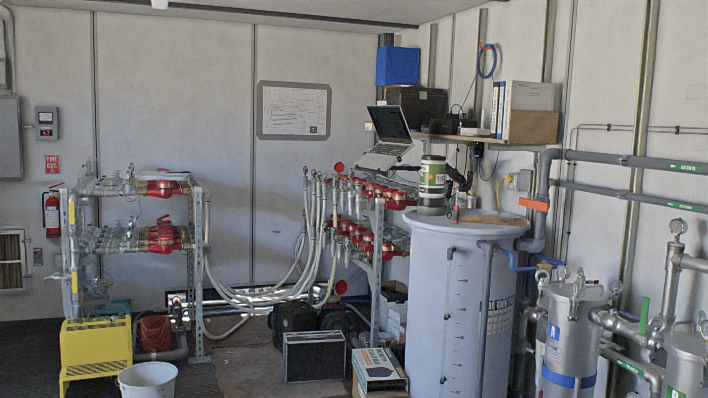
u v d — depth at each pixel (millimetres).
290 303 4087
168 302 4817
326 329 4079
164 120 4495
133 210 4517
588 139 2722
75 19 4174
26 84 4129
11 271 4257
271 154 4826
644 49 2366
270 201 4884
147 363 3189
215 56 4553
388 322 4374
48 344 4026
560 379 2356
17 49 4075
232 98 4648
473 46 3682
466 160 3745
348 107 4995
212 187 4701
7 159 4050
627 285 2480
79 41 4206
